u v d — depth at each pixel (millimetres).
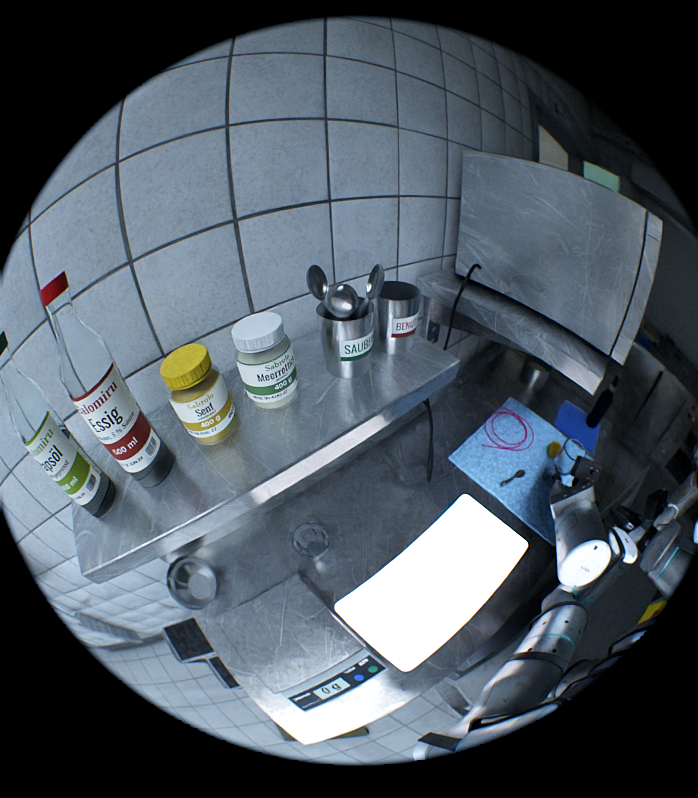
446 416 881
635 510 601
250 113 210
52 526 248
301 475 330
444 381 438
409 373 415
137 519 237
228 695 613
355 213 419
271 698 282
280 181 312
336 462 732
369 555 579
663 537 184
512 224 408
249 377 325
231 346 419
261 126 235
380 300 388
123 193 179
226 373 428
